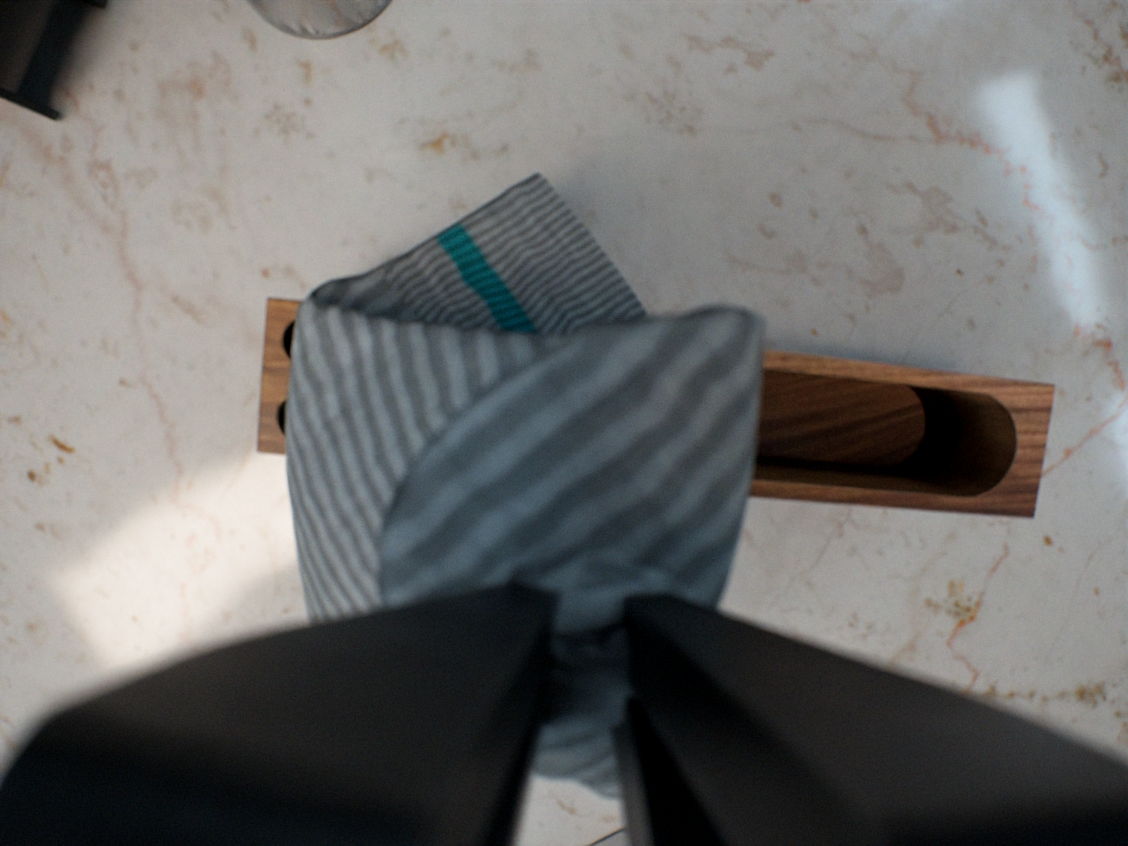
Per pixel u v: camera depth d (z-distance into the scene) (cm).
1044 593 25.7
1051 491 25.3
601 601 8.9
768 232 23.5
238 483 23.1
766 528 24.6
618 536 9.1
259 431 17.2
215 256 22.3
